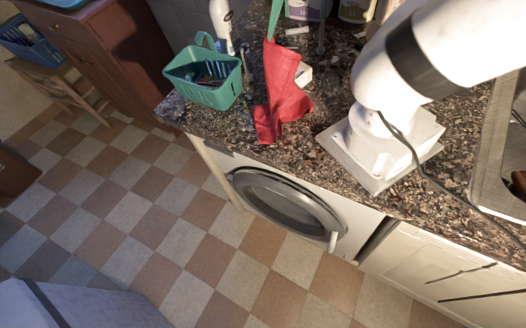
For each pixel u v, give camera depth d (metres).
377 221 0.713
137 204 1.571
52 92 1.994
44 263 1.458
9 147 1.896
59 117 2.047
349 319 1.149
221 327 1.192
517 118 0.670
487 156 0.504
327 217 0.781
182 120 0.655
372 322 1.136
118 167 1.734
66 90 1.619
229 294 1.254
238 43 0.759
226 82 0.588
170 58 1.532
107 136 1.891
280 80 0.474
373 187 0.485
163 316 1.223
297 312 1.183
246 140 0.597
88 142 1.881
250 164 0.834
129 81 1.363
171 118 0.663
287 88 0.477
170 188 1.601
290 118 0.613
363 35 0.731
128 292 1.193
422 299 1.006
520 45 0.180
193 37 1.346
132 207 1.565
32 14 1.275
